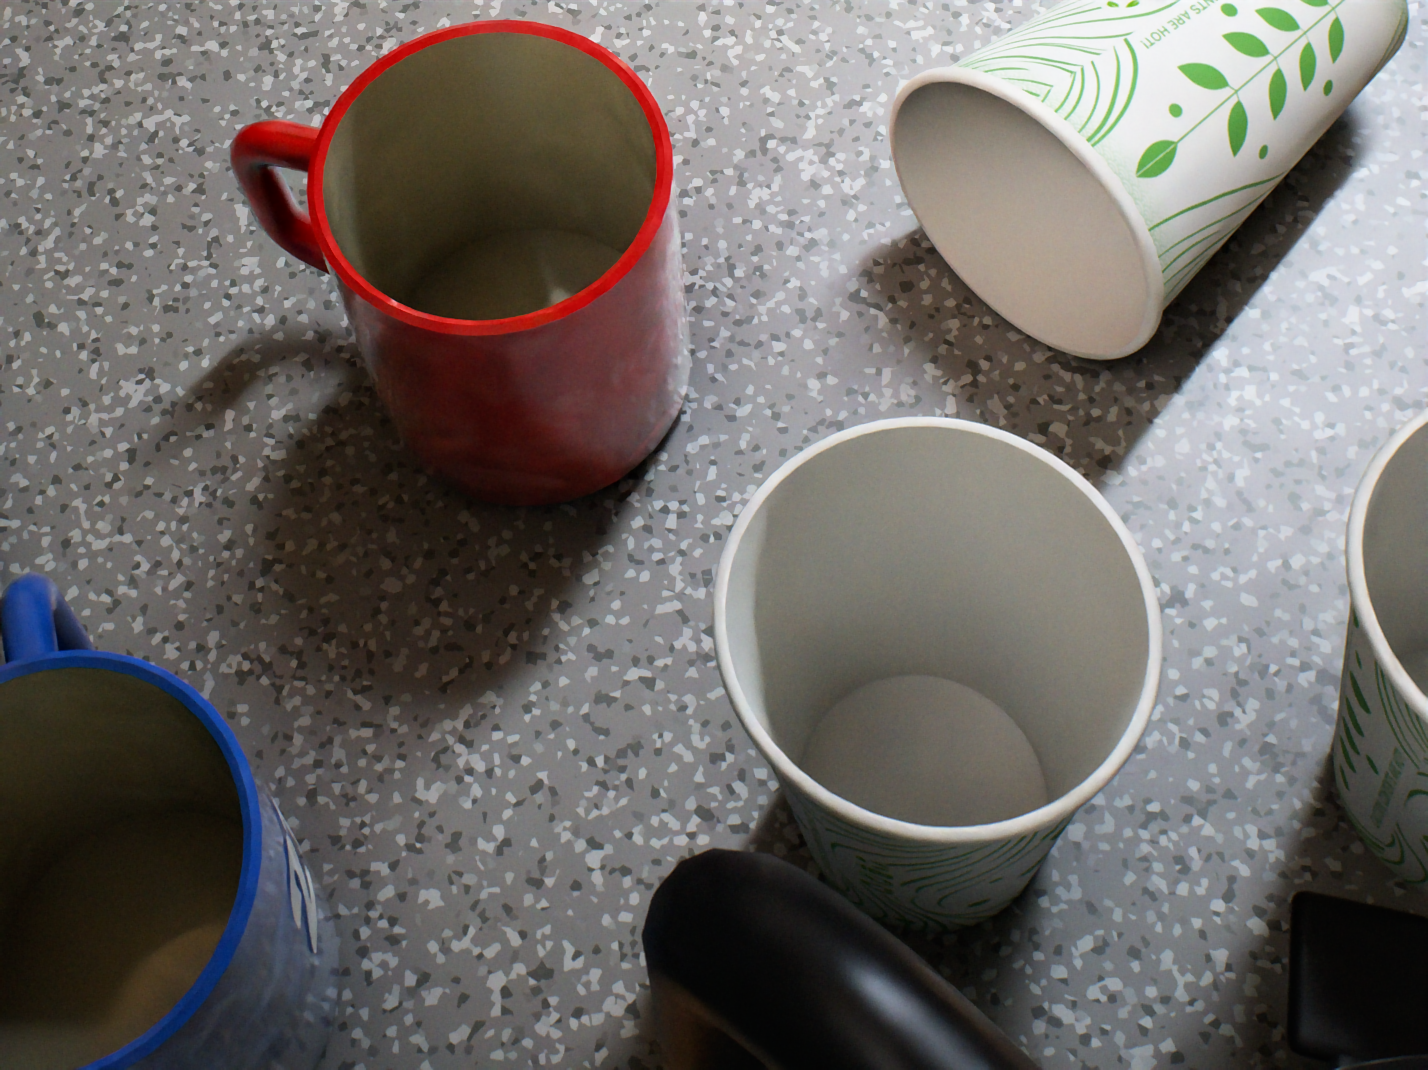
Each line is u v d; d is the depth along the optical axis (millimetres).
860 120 635
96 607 583
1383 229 600
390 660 567
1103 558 460
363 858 542
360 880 539
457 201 604
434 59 555
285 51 670
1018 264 603
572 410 542
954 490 482
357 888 538
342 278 519
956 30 648
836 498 481
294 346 617
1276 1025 502
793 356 599
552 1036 516
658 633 563
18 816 519
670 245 533
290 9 678
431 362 523
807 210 622
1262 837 522
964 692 541
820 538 489
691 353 603
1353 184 608
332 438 601
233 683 568
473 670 563
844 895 522
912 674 544
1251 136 558
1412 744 448
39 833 530
